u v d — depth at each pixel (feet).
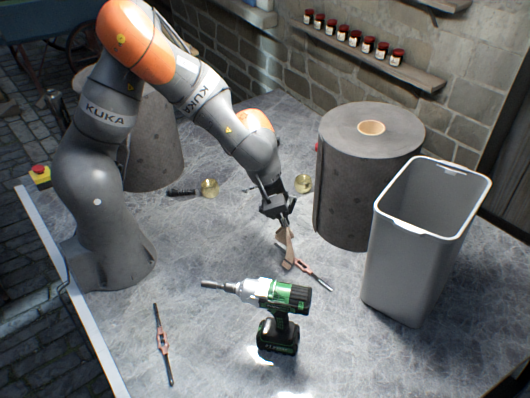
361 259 4.983
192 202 5.727
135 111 3.855
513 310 4.506
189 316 4.486
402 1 6.466
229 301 4.603
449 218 4.332
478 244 5.125
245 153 3.830
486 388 3.956
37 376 6.893
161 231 5.357
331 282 4.757
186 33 12.500
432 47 6.351
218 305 4.571
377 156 4.187
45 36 12.073
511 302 4.572
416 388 3.944
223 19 10.570
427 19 6.260
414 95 6.825
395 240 3.691
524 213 6.789
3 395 6.725
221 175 6.121
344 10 7.389
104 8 3.361
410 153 4.245
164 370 4.091
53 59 14.453
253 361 4.126
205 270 4.907
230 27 10.463
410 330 4.340
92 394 6.675
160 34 3.453
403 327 4.363
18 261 8.506
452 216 4.301
